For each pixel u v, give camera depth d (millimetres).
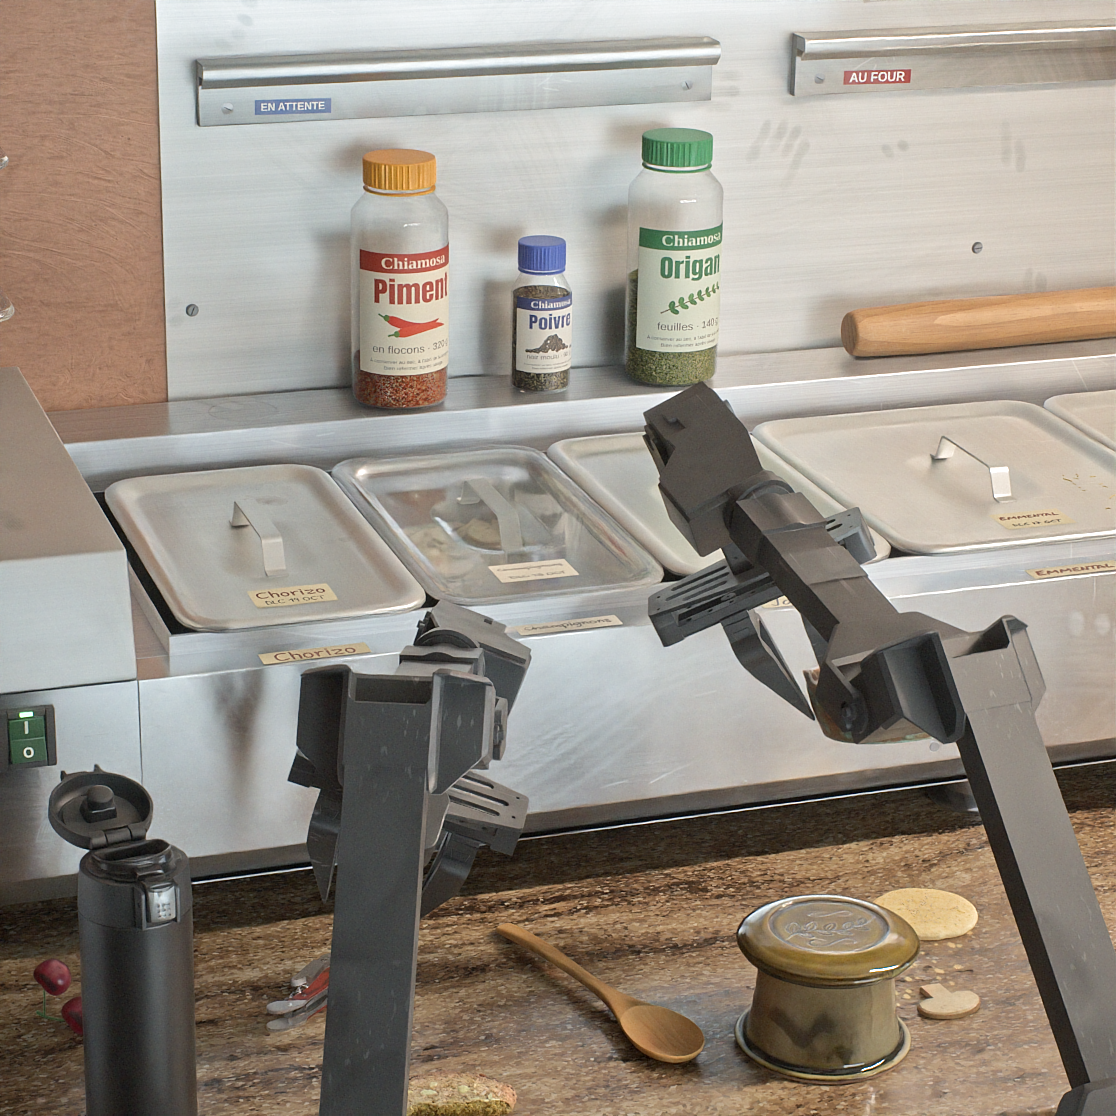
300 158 2357
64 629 1933
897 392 2501
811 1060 1900
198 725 1980
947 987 2021
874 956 1883
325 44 2331
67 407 2365
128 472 2299
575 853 2205
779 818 2269
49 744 1942
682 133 2405
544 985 2013
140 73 2292
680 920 2107
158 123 2310
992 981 2030
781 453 2366
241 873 2073
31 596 1925
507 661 1724
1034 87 2552
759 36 2451
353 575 2110
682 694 2096
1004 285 2609
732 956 2057
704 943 2075
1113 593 2189
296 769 1854
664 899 2137
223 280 2370
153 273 2351
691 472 1812
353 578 2104
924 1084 1899
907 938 1911
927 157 2541
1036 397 2548
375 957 1430
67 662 1935
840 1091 1889
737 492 1787
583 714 2075
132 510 2212
